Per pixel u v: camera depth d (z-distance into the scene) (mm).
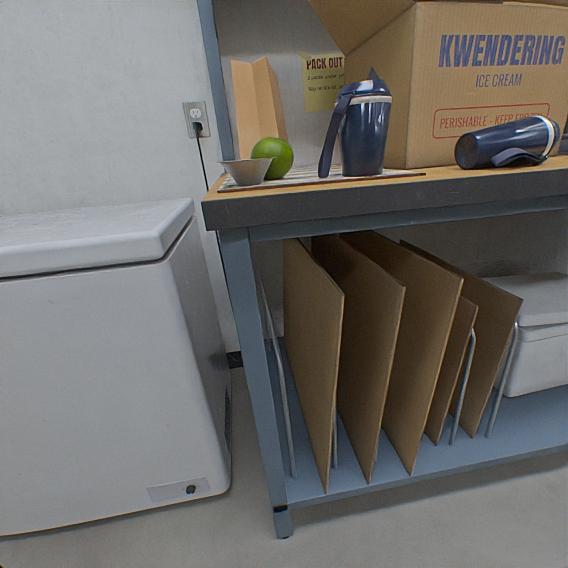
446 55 524
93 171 988
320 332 640
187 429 717
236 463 959
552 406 894
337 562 710
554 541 711
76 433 670
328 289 558
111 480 746
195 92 944
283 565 712
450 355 715
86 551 766
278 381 1083
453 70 538
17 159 942
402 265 702
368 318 650
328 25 691
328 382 604
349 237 1026
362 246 926
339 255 812
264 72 700
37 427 647
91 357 598
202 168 951
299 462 790
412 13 496
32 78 868
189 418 704
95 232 550
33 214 881
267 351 1254
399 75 555
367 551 725
